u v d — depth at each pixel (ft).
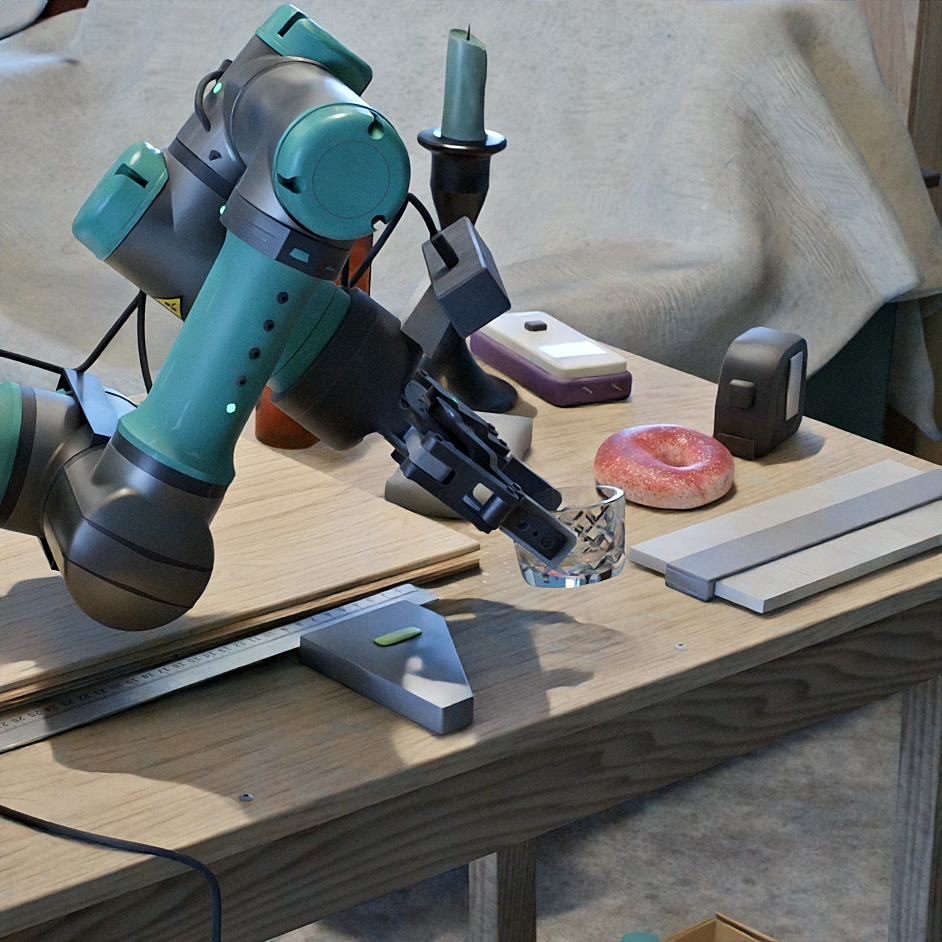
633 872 9.741
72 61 12.232
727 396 5.922
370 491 5.618
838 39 10.247
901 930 6.023
